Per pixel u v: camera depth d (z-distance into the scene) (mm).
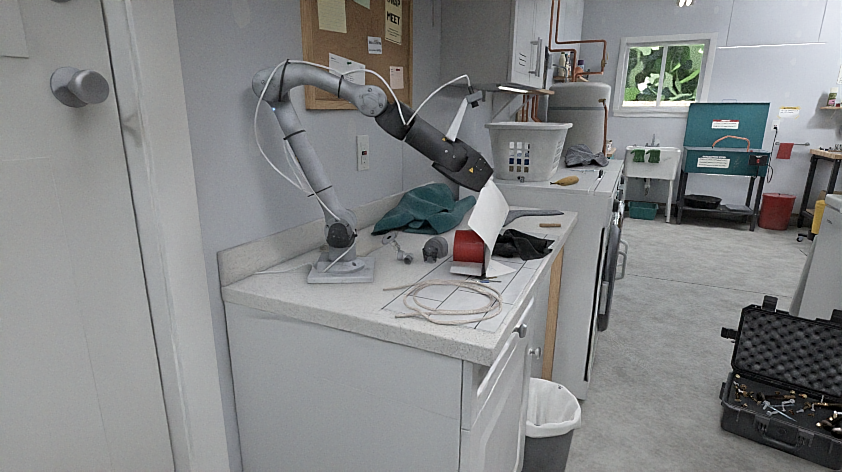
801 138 5184
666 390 2182
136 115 824
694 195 5652
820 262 2538
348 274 1069
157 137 844
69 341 803
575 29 5404
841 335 1859
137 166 857
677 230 5147
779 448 1795
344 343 917
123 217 869
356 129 1461
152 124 833
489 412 965
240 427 1130
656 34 5544
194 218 937
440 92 2031
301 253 1253
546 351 1965
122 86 822
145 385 952
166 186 872
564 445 1534
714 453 1780
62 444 813
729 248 4478
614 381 2252
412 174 1869
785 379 1989
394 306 923
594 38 5838
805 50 4994
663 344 2614
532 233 1484
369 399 924
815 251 2623
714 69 5380
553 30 4200
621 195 6133
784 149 5205
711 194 5686
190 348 966
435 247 1229
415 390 868
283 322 978
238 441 1147
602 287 1968
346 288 1021
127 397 919
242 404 1105
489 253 1092
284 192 1192
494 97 2774
